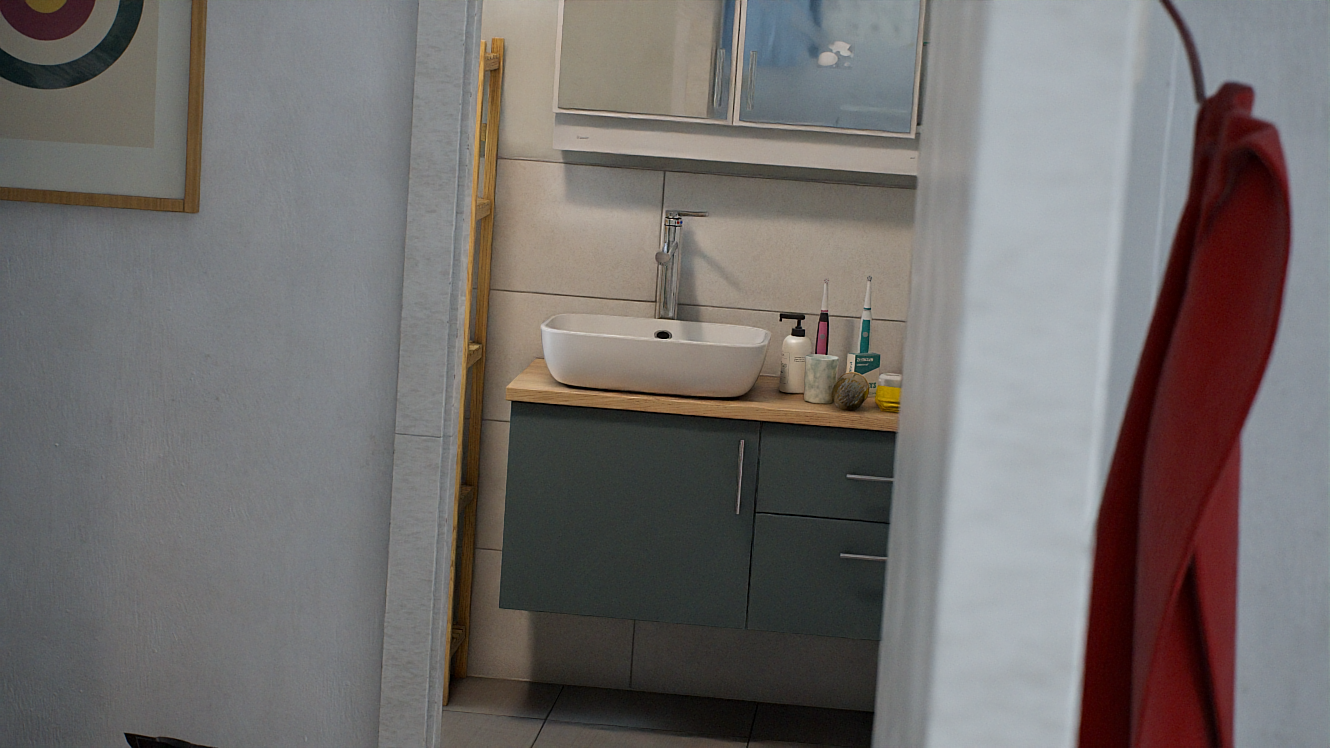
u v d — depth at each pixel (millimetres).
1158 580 1316
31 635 4306
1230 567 1369
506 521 6397
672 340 6308
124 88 4173
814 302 6740
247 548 4258
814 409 6315
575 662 6905
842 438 6306
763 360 6387
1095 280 769
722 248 6742
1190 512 1299
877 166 6562
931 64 1488
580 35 6549
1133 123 1617
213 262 4206
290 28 4151
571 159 6755
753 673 6869
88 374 4245
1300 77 1631
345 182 4173
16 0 4170
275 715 4288
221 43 4162
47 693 4315
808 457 6318
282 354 4215
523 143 6760
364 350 4203
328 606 4259
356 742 4283
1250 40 1631
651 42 6537
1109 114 763
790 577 6357
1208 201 1301
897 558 1381
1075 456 776
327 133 4166
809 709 6835
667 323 6648
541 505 6385
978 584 782
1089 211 767
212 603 4274
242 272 4204
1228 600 1369
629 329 6655
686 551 6370
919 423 1147
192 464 4249
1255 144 1272
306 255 4192
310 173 4176
